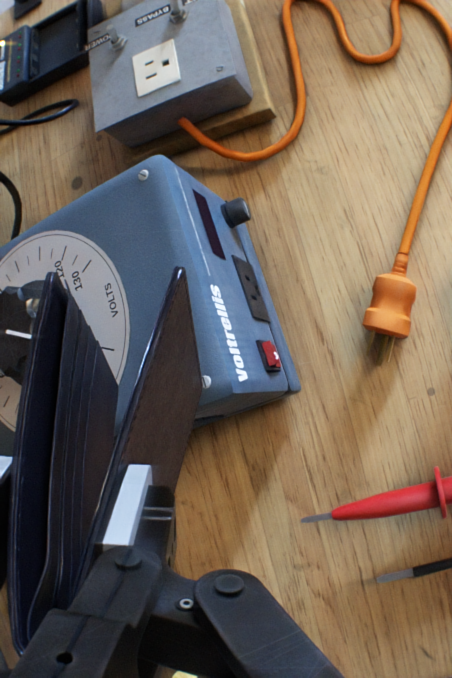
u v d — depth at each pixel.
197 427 0.379
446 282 0.336
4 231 0.465
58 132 0.449
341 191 0.361
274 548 0.369
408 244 0.330
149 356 0.139
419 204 0.331
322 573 0.356
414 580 0.334
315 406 0.363
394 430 0.344
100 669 0.063
